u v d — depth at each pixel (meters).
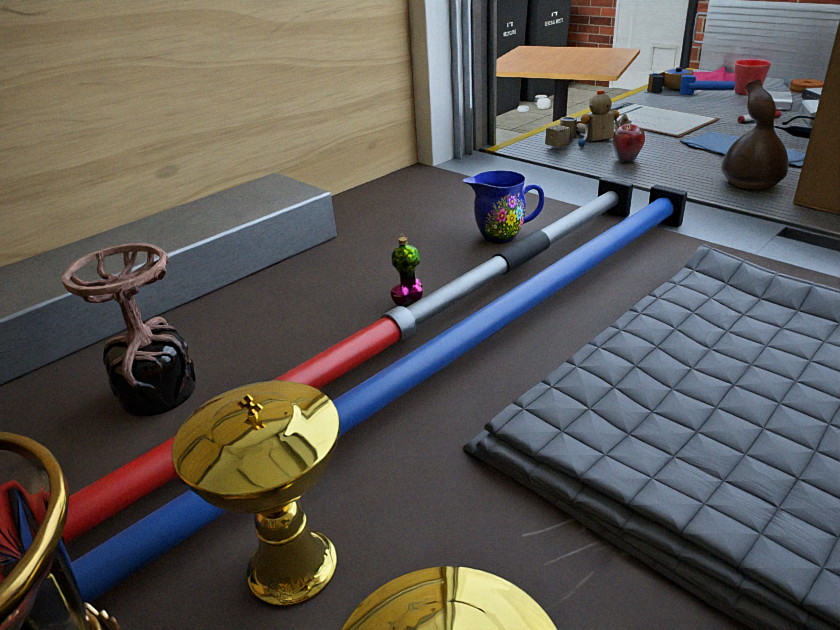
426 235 1.293
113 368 0.823
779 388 0.804
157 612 0.608
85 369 0.960
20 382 0.941
